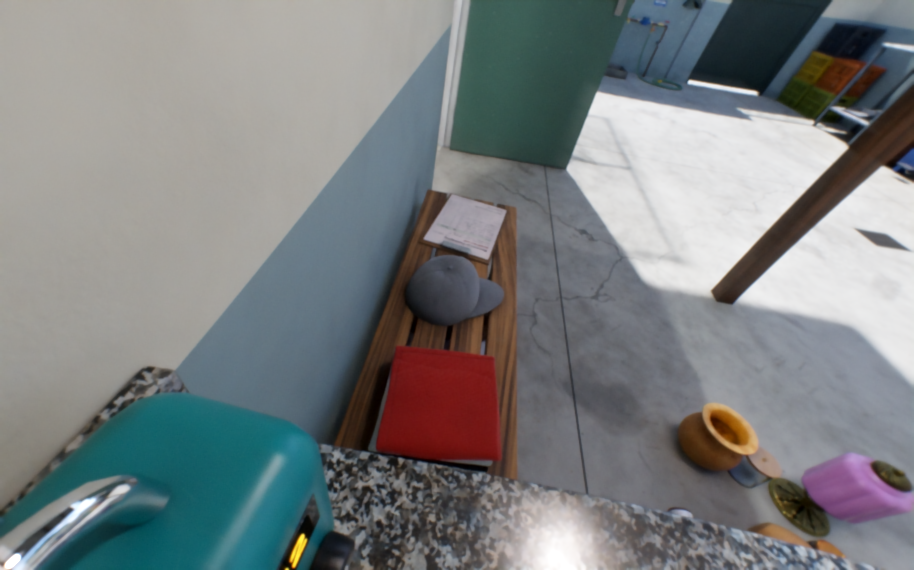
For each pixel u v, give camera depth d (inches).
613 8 81.58
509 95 93.60
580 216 89.05
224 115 10.32
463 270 34.97
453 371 27.91
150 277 8.95
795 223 60.74
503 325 36.67
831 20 194.38
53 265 6.94
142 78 7.87
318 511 6.70
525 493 11.37
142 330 9.06
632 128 143.50
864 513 40.40
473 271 35.73
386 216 34.14
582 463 45.80
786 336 69.38
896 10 182.30
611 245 82.05
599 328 62.90
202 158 9.81
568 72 89.88
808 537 44.82
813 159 146.67
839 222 108.56
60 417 7.72
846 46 186.03
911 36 173.51
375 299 36.76
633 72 214.81
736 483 47.60
